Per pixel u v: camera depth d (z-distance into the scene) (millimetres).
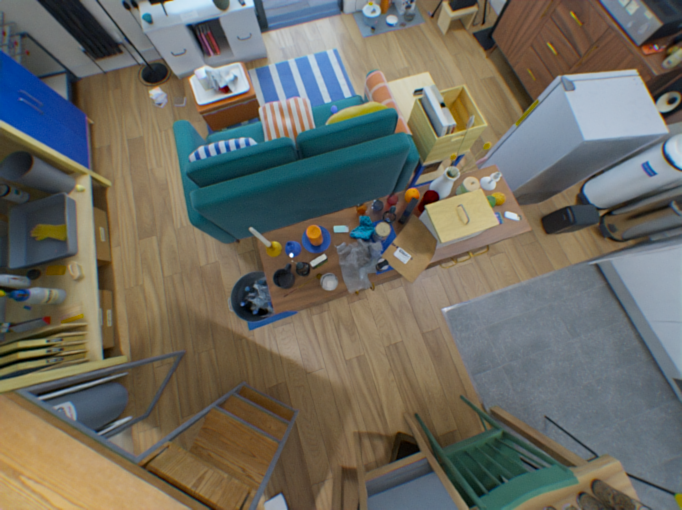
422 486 1040
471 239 1184
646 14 1389
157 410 1694
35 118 1764
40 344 1390
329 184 1480
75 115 2114
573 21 1705
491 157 1958
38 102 1793
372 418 1676
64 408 1341
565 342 1795
